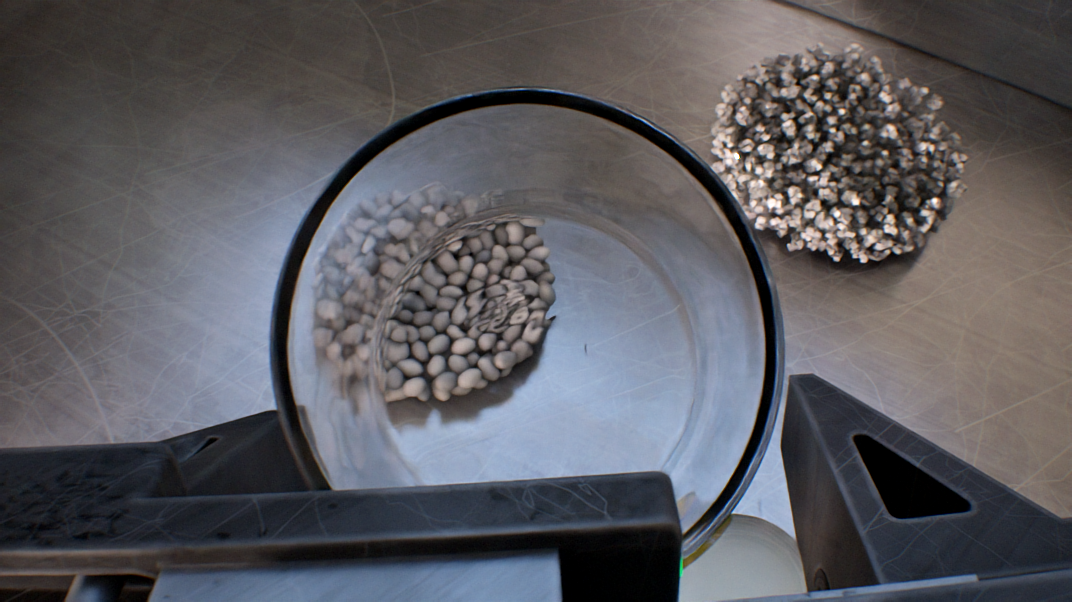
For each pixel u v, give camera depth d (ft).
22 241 0.961
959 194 0.976
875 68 1.070
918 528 0.350
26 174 1.020
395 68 1.142
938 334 0.930
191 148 1.050
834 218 0.938
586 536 0.263
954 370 0.905
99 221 0.981
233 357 0.885
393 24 1.195
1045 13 1.066
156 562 0.267
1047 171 1.082
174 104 1.094
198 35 1.174
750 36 1.207
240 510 0.276
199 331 0.901
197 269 0.946
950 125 1.122
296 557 0.266
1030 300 0.961
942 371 0.904
